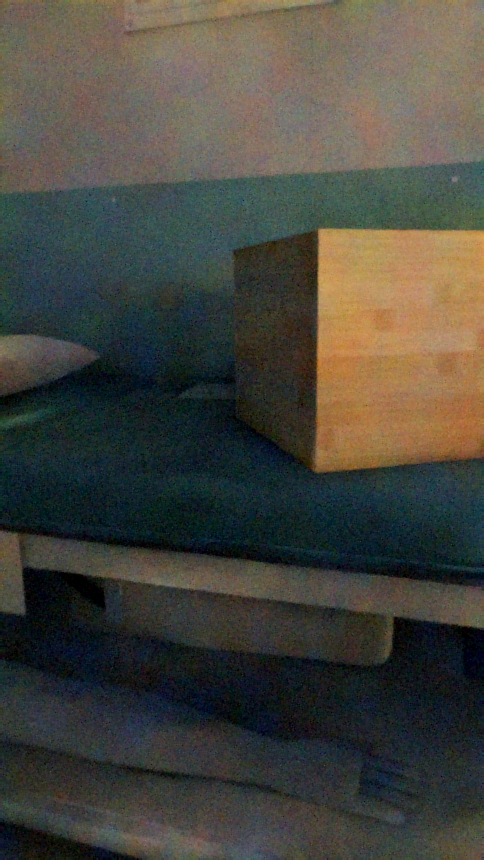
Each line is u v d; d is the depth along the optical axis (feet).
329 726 2.833
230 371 4.194
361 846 2.222
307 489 1.715
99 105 4.096
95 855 2.964
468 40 3.413
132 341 4.361
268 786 2.446
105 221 4.238
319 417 1.790
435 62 3.481
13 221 4.443
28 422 2.713
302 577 1.861
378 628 3.149
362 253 1.726
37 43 4.135
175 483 1.815
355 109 3.649
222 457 2.009
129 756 2.526
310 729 2.815
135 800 2.436
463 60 3.439
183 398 3.117
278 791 2.470
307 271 1.775
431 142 3.568
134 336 4.349
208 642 3.379
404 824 2.311
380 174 3.672
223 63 3.814
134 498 1.836
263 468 1.880
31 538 2.129
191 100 3.916
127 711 2.597
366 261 1.734
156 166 4.067
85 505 1.890
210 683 3.154
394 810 2.289
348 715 2.904
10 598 2.174
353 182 3.725
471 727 2.815
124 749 2.525
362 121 3.651
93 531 1.903
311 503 1.686
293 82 3.719
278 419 2.113
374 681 3.153
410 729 2.807
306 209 3.836
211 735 2.525
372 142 3.659
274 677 3.196
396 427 1.862
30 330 4.584
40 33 4.115
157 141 4.032
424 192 3.622
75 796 2.459
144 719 2.565
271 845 2.231
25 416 2.754
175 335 4.257
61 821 2.370
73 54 4.078
